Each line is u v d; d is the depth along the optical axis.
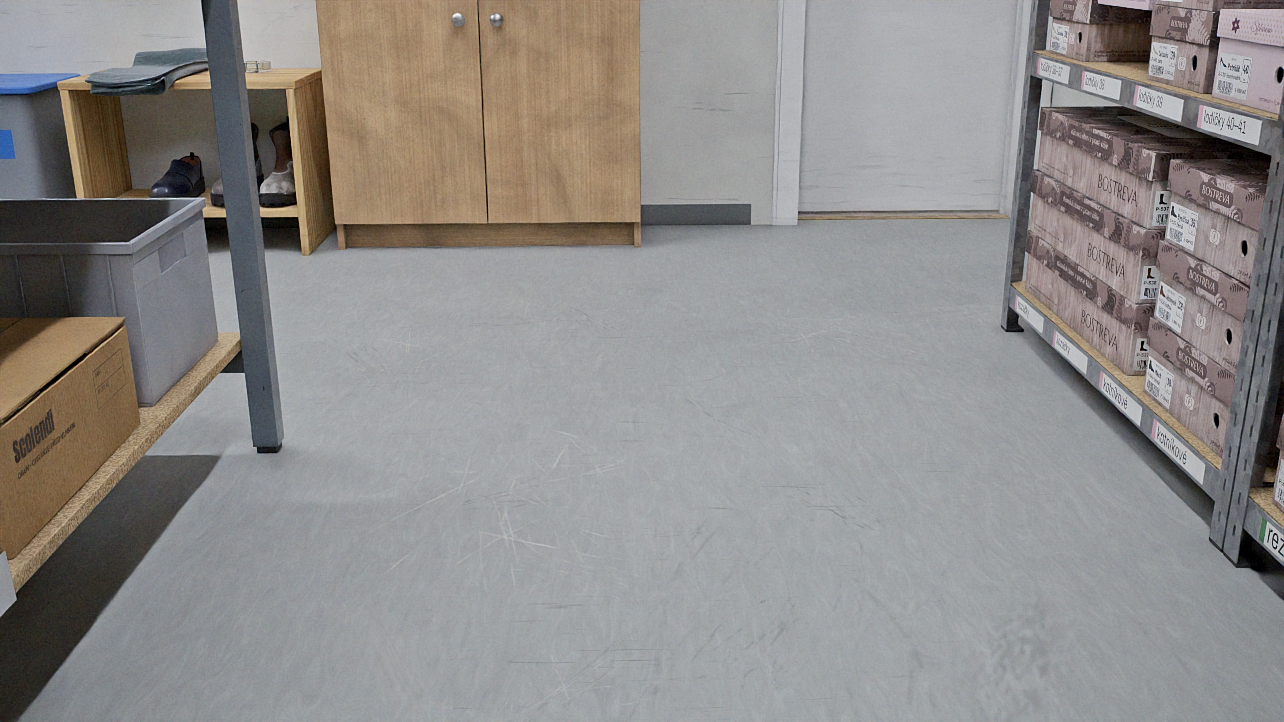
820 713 1.286
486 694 1.320
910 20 3.436
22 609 1.490
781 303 2.726
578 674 1.355
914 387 2.215
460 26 2.985
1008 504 1.758
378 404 2.143
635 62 3.048
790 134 3.384
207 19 1.718
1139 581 1.547
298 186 3.091
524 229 3.231
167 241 1.660
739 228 3.431
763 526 1.694
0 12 3.249
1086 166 2.135
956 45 3.461
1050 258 2.303
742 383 2.238
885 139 3.544
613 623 1.456
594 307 2.701
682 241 3.286
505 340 2.481
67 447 1.334
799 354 2.393
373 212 3.159
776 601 1.503
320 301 2.752
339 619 1.466
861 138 3.541
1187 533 1.671
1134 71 1.994
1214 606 1.489
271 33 3.281
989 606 1.490
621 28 3.021
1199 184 1.704
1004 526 1.692
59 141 3.183
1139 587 1.532
